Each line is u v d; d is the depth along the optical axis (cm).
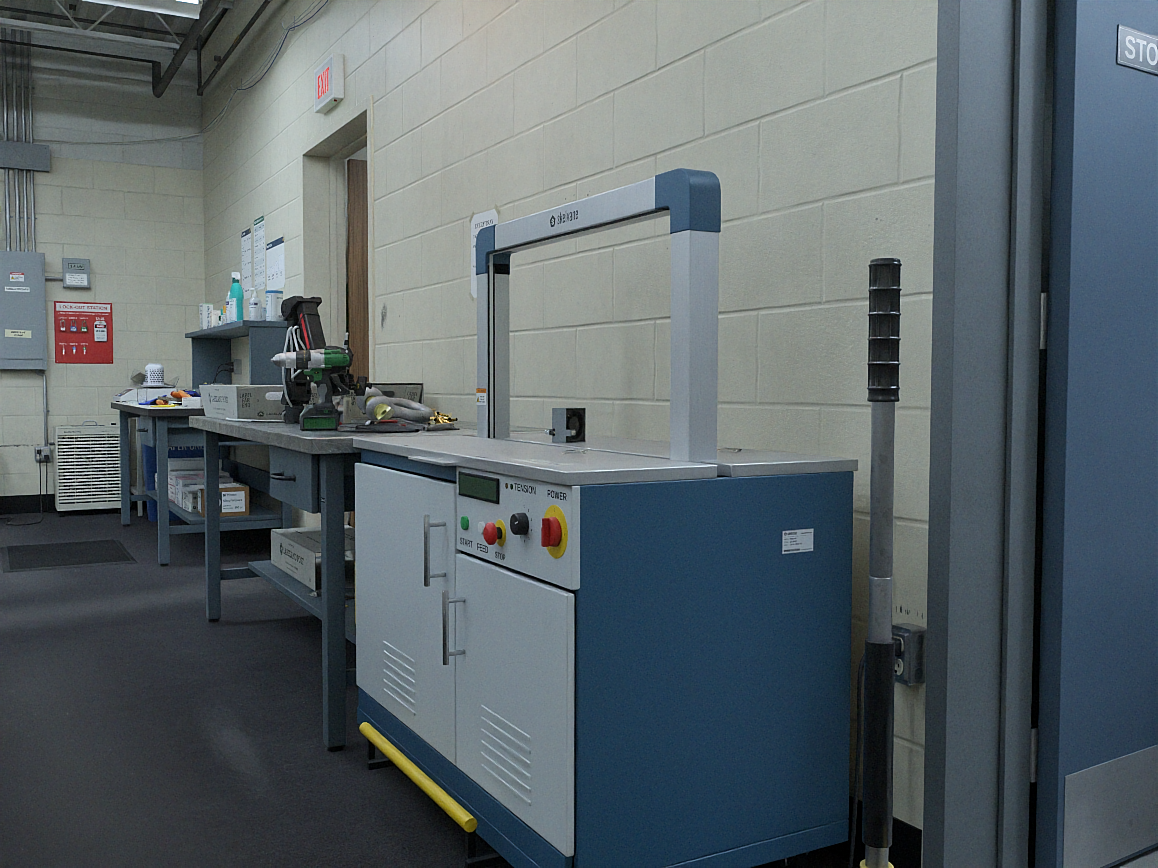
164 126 787.6
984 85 183.8
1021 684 195.3
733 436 239.2
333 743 269.8
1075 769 196.9
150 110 782.5
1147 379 204.7
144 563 548.4
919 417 191.4
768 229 227.0
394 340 435.6
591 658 167.7
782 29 221.6
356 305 562.0
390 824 226.3
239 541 624.1
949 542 184.6
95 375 772.2
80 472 739.0
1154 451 207.1
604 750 169.6
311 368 299.5
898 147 194.3
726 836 182.4
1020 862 197.3
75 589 479.8
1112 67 194.0
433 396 399.0
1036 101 190.4
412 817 230.0
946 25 182.6
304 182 550.7
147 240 785.3
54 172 753.7
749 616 182.8
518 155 331.6
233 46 645.0
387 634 241.0
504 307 261.8
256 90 641.9
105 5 707.8
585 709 167.6
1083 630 196.4
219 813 231.9
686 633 176.5
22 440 751.1
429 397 402.6
